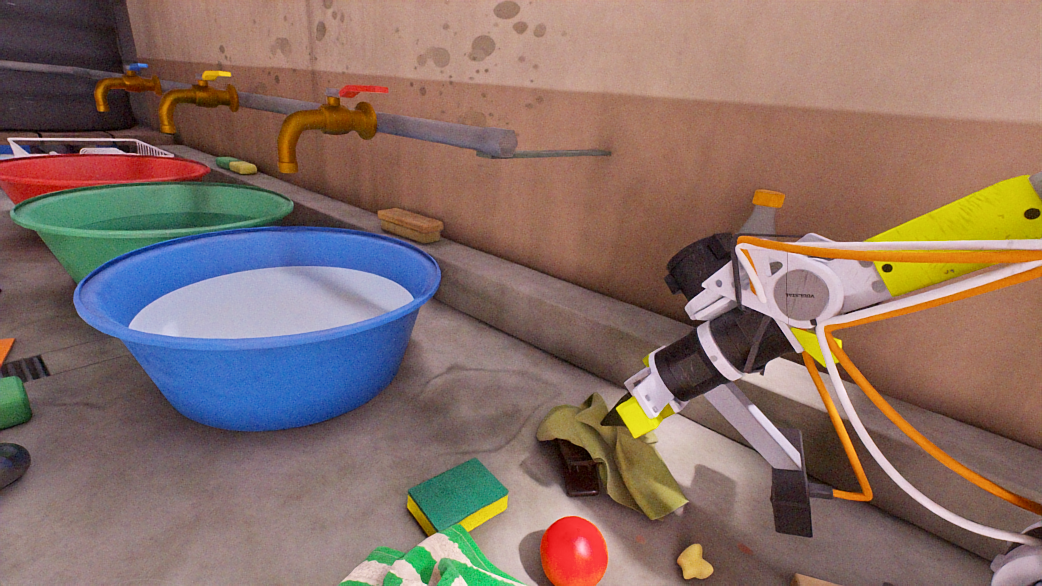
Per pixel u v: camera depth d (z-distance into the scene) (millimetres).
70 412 520
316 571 378
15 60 1529
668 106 650
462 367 686
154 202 941
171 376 462
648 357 466
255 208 984
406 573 345
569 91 741
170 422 520
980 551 453
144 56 1946
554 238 832
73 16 1627
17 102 1562
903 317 541
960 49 459
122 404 540
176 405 510
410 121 559
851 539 460
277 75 1300
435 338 760
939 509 270
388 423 554
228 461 476
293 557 387
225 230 697
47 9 1556
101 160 1174
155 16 1760
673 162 665
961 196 485
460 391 629
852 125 527
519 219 872
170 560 374
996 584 265
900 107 497
